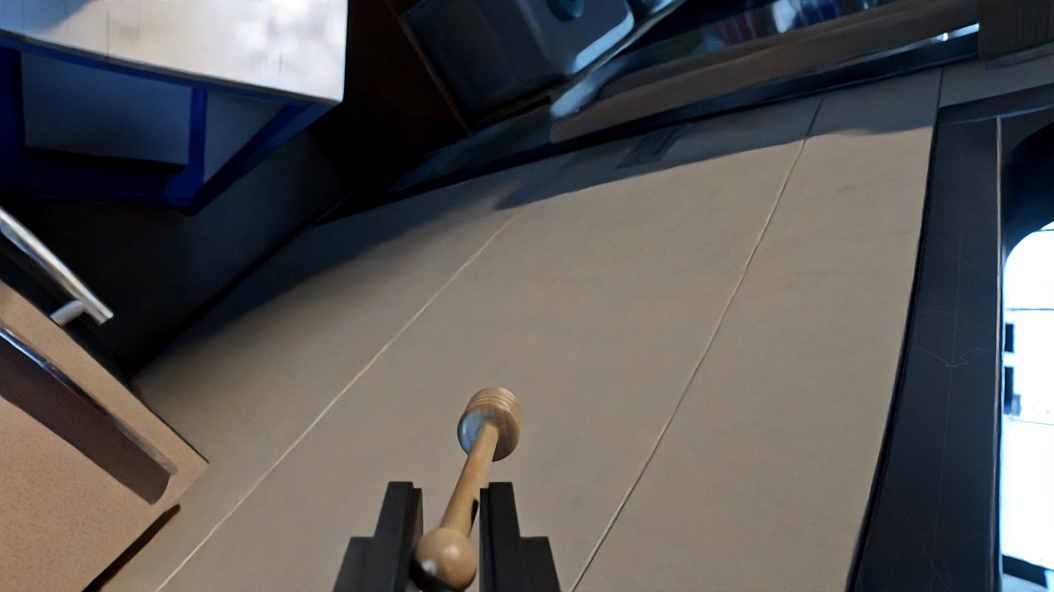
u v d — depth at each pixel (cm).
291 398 44.1
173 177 95.5
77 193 85.7
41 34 32.9
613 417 23.7
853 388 18.2
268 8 43.7
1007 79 28.4
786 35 42.1
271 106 122.8
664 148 46.6
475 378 32.1
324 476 31.5
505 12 79.8
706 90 43.0
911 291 20.1
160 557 33.4
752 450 18.5
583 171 52.9
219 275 115.1
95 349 58.5
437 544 8.5
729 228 31.2
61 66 75.6
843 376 18.9
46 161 80.7
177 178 96.1
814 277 24.0
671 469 19.8
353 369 42.3
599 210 43.0
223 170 77.8
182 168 91.0
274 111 123.4
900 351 18.3
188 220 110.1
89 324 96.6
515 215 52.5
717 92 42.7
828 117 36.1
